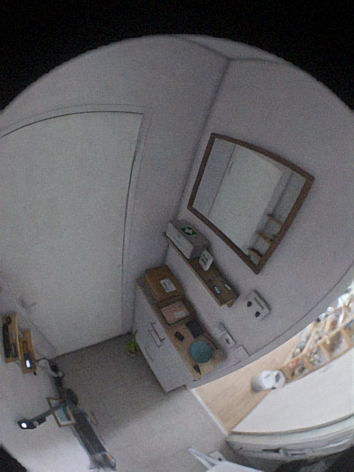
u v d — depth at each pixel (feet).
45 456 0.786
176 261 3.920
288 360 6.407
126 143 1.807
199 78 1.147
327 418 1.357
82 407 3.851
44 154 1.205
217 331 3.096
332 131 0.579
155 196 2.832
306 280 1.620
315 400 2.406
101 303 4.194
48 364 4.334
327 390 2.291
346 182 0.805
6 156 0.744
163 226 3.496
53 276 2.719
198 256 2.990
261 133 1.407
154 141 1.983
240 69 0.783
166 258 4.265
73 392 4.013
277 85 0.657
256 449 2.683
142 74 0.873
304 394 3.184
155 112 1.562
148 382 5.247
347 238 1.034
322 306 1.448
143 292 3.820
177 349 3.116
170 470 2.844
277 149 1.360
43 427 1.631
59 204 1.916
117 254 3.361
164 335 3.478
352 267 1.032
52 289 2.898
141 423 4.105
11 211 1.382
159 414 4.493
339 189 0.927
